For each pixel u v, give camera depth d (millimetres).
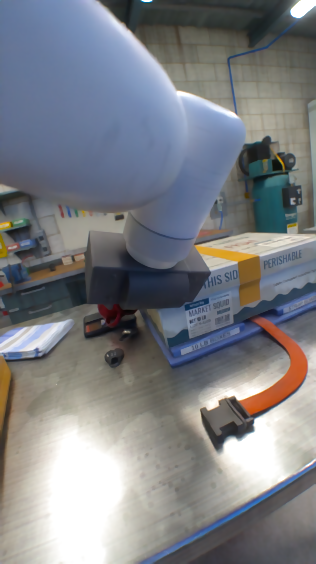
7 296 1642
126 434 251
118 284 221
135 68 67
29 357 475
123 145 80
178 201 166
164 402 289
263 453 197
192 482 187
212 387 296
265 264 379
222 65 2286
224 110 131
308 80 2639
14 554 155
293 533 506
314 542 480
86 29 56
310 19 2128
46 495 197
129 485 194
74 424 279
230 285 366
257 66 2402
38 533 167
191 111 128
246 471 185
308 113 2730
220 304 376
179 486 186
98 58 61
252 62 2373
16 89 58
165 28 2032
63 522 173
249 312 401
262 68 2425
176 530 155
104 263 203
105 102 68
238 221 2818
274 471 179
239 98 2436
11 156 72
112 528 163
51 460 233
